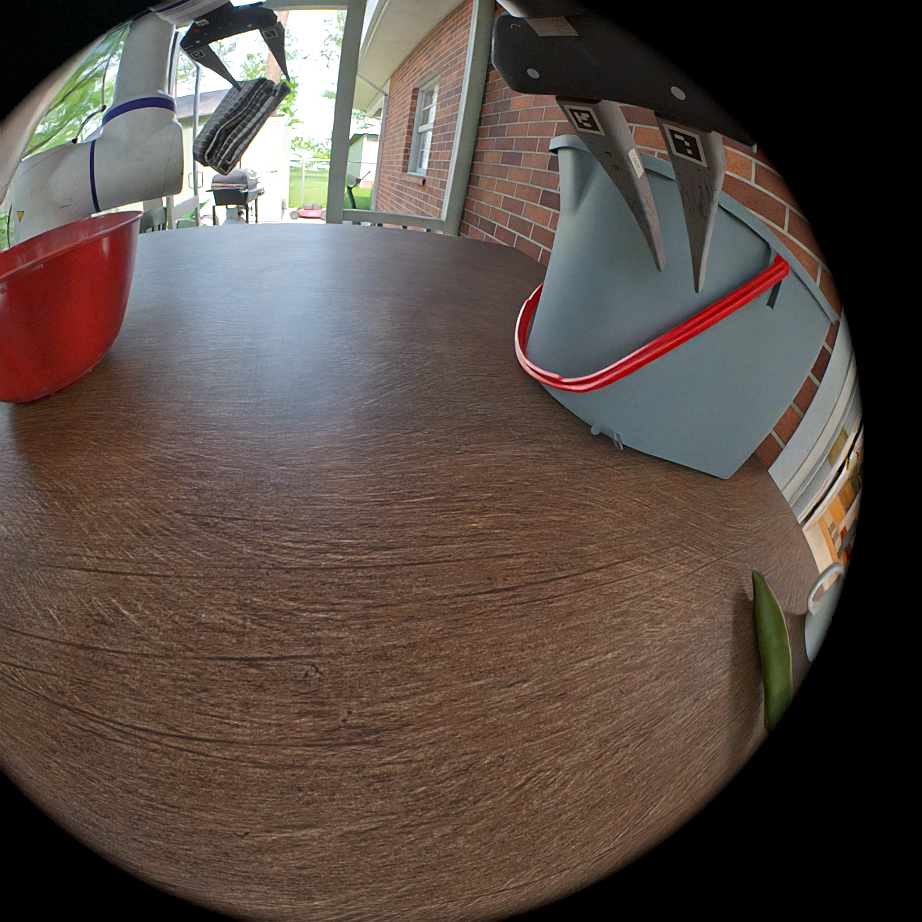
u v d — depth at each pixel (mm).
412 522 226
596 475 276
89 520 194
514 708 144
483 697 149
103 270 232
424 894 67
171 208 1533
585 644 169
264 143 4585
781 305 150
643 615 181
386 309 475
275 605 177
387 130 3612
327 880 73
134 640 148
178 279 528
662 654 159
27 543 169
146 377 313
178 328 391
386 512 230
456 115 1536
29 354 208
